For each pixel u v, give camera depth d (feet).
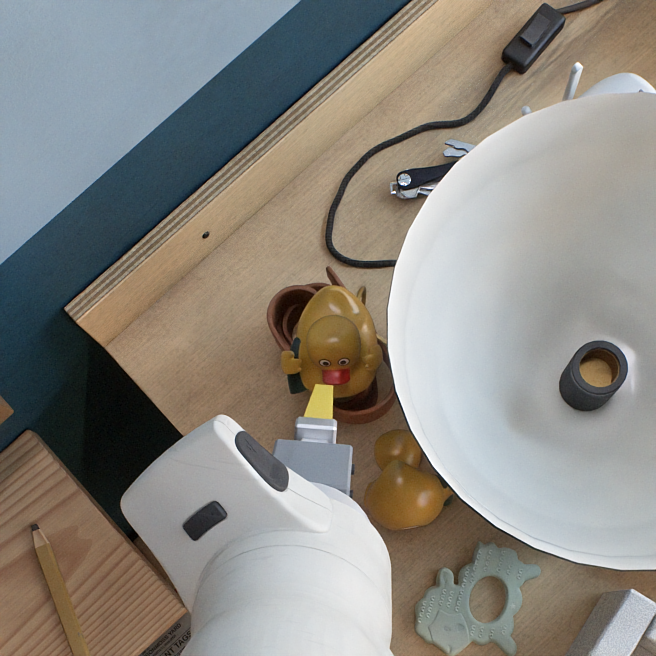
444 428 2.095
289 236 2.689
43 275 2.295
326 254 2.677
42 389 2.759
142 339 2.677
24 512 2.839
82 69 1.832
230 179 2.476
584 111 1.928
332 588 1.205
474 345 2.247
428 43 2.645
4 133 1.815
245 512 1.281
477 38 2.729
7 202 1.983
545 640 2.519
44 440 3.046
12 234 2.080
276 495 1.270
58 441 3.132
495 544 2.556
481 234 2.127
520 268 2.243
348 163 2.705
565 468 2.267
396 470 2.321
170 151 2.270
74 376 2.842
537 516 2.081
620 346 2.344
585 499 2.178
